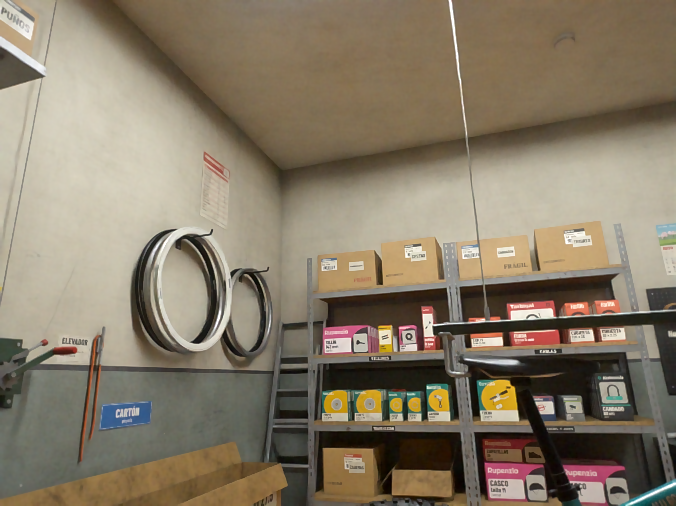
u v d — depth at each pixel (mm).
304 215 3720
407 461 2894
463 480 2864
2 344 1482
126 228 2076
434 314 2859
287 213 3776
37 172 1678
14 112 1617
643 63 2680
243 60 2567
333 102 2974
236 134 3186
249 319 3072
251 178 3332
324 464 2783
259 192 3433
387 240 3440
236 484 2094
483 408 2538
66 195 1787
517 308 2615
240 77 2708
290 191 3823
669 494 802
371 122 3216
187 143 2609
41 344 1535
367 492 2657
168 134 2450
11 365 1433
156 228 2273
